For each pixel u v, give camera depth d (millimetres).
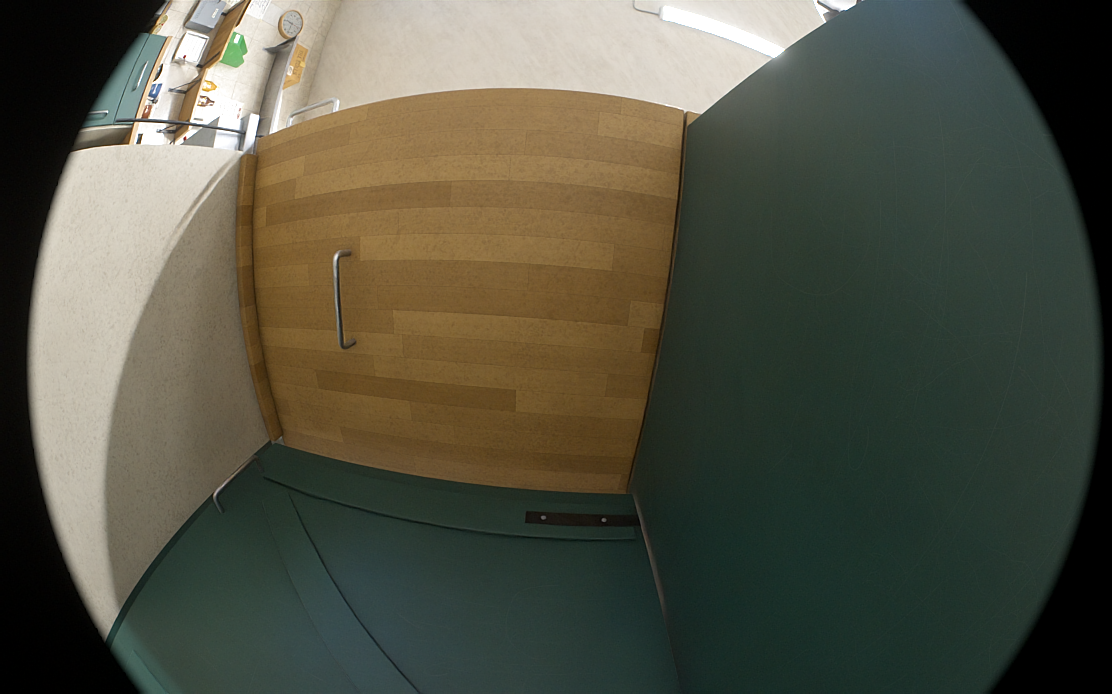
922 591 60
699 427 360
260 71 951
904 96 65
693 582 301
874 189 115
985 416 53
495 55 1676
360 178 418
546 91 385
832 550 134
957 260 67
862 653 75
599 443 592
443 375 541
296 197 416
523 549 442
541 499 552
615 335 522
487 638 296
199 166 240
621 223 461
